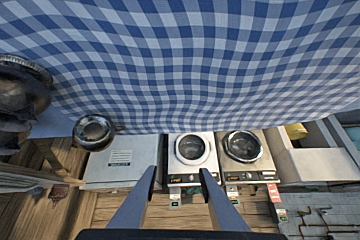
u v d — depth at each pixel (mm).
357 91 306
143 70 238
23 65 209
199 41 200
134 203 91
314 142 2169
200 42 202
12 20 174
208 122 397
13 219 1204
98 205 2196
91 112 337
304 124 2325
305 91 300
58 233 1587
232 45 207
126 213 84
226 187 1763
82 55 213
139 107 327
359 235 1944
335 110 365
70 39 193
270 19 181
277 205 1995
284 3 168
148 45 202
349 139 1986
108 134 309
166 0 160
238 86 280
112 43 198
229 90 288
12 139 287
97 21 176
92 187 1731
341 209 2076
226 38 198
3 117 220
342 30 197
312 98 321
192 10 169
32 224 1338
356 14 182
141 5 163
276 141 2141
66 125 386
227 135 1976
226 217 86
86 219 2005
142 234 51
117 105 317
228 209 92
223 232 54
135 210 86
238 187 1994
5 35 188
